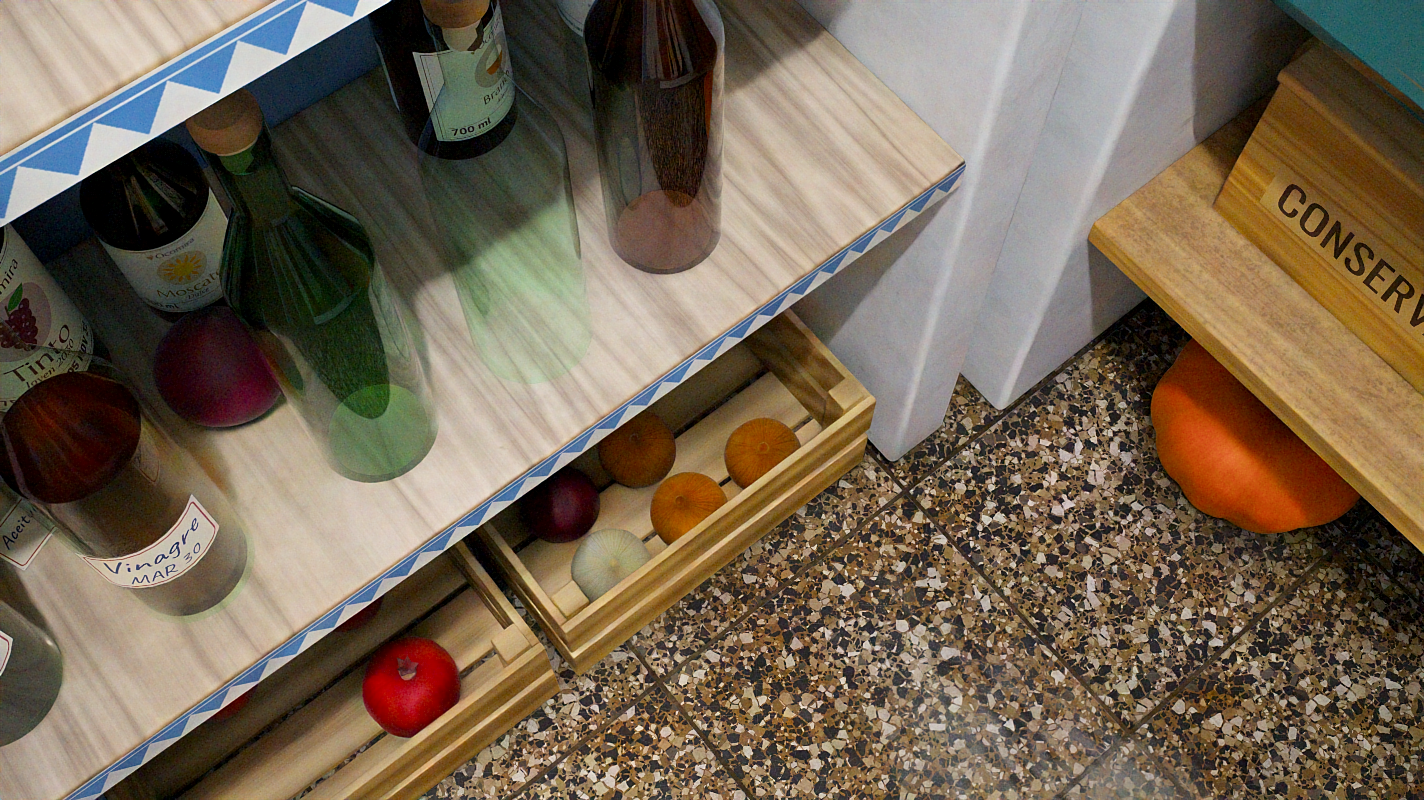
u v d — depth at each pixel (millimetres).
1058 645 1337
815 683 1322
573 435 871
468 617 1340
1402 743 1296
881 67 983
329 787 1271
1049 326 1307
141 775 1264
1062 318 1317
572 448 880
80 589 827
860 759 1291
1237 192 1113
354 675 1316
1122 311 1465
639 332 902
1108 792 1278
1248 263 1127
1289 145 1036
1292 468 1276
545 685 1265
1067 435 1433
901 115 976
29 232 901
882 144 966
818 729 1303
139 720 793
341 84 991
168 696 799
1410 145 955
